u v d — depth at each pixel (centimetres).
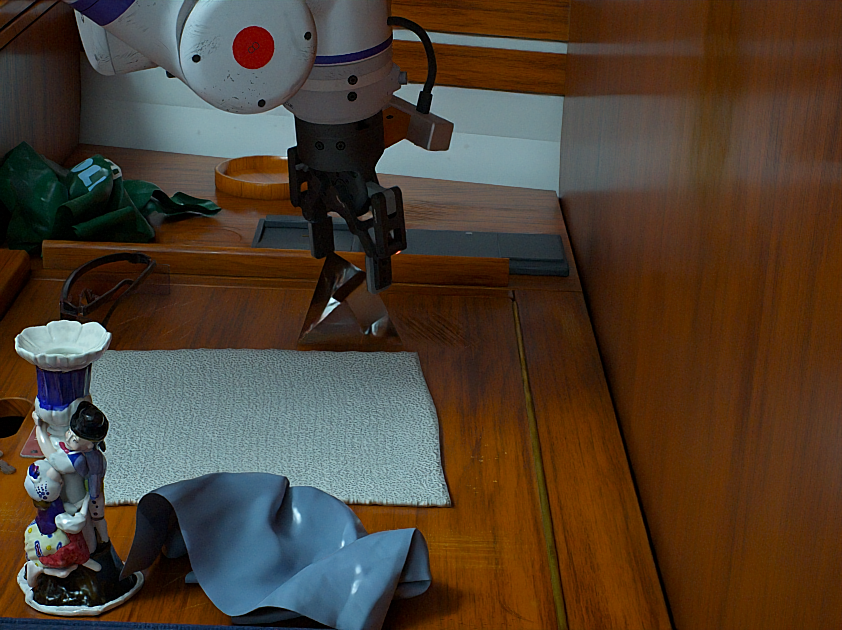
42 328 104.4
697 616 100.9
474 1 198.7
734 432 92.1
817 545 73.3
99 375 140.3
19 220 165.1
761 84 88.7
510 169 203.7
